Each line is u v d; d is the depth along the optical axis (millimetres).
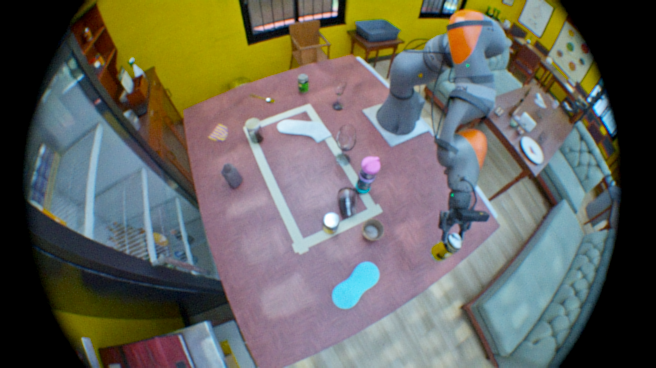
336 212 990
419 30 2785
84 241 304
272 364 689
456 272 1697
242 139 1172
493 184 2116
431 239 934
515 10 2882
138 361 501
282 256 896
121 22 1125
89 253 307
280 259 889
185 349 670
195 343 708
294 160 1112
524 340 1010
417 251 909
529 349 869
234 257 885
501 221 1912
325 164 1104
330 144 1162
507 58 2475
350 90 1370
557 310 956
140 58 1518
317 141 1151
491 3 2609
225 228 942
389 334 1481
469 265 1720
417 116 1203
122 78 1173
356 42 2392
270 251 904
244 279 845
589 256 1053
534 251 1353
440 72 779
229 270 858
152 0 1157
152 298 676
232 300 801
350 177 1073
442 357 1358
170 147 1626
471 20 450
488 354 1216
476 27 455
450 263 880
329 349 1432
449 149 603
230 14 1669
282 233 941
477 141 584
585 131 1484
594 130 1745
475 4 2573
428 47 703
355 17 2265
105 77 1271
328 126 1220
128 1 1016
